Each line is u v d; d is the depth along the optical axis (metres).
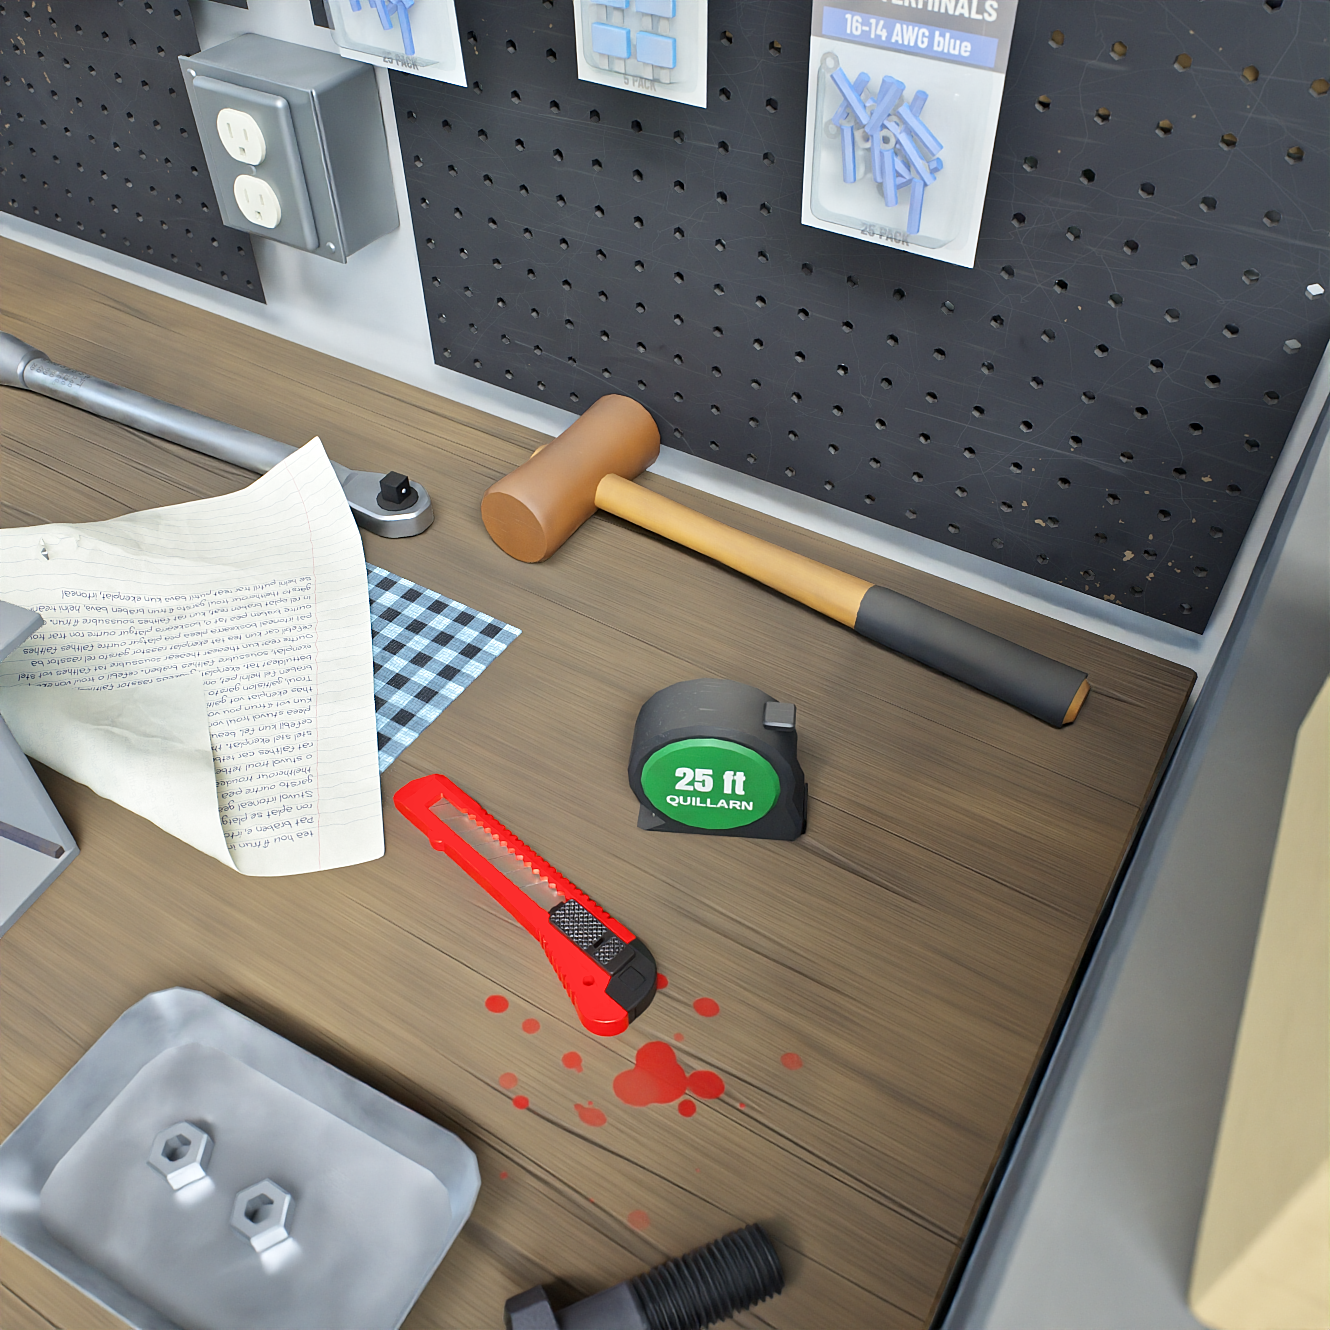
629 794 0.584
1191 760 0.315
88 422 0.804
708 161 0.612
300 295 0.883
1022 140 0.525
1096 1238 0.230
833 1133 0.467
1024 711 0.622
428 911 0.538
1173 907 0.281
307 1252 0.425
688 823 0.556
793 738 0.544
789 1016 0.502
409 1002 0.506
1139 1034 0.259
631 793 0.584
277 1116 0.460
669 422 0.737
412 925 0.533
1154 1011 0.263
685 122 0.605
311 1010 0.504
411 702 0.623
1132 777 0.591
